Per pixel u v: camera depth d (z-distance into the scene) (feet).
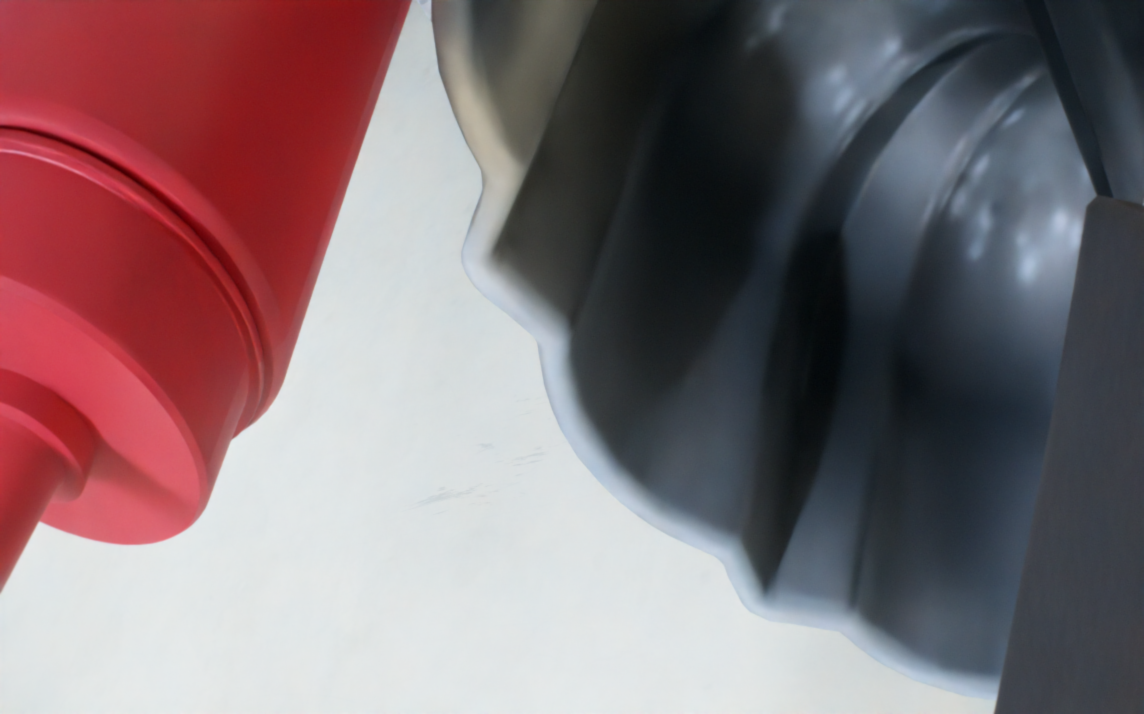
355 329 2.412
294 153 0.489
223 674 2.091
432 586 1.916
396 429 2.173
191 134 0.446
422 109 2.720
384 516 2.068
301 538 2.165
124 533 0.507
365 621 1.959
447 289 2.306
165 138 0.438
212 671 2.113
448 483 2.020
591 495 1.828
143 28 0.451
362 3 0.542
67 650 2.415
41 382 0.440
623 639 1.656
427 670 1.828
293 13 0.498
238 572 2.218
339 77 0.523
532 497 1.895
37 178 0.424
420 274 2.383
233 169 0.457
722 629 1.576
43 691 2.390
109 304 0.419
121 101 0.434
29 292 0.406
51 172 0.426
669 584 1.662
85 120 0.426
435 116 2.671
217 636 2.156
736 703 1.507
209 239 0.450
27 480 0.438
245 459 2.396
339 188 0.536
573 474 1.871
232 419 0.481
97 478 0.480
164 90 0.444
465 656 1.800
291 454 2.315
